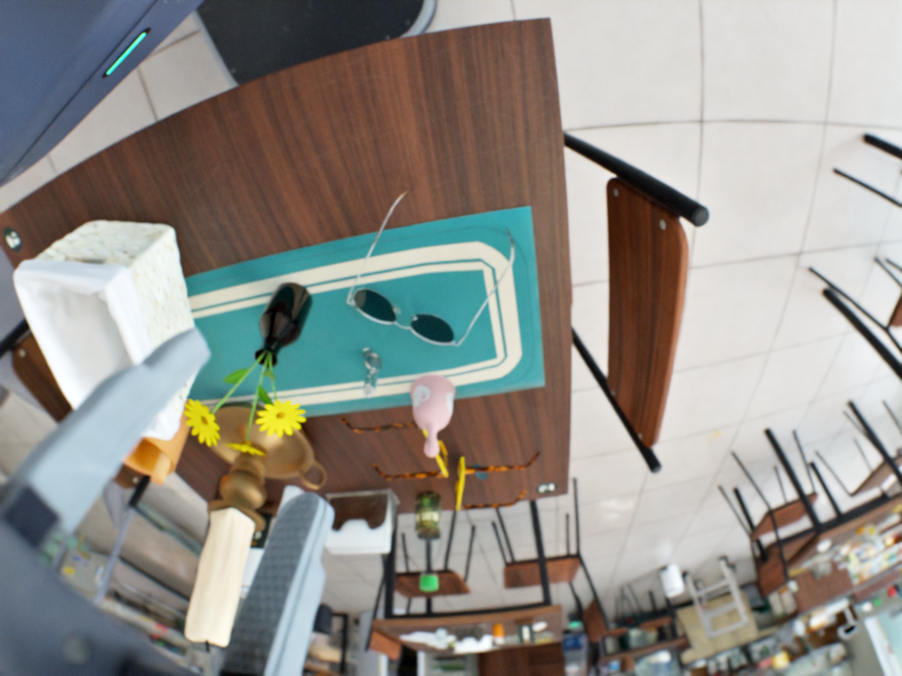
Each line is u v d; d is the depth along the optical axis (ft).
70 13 0.347
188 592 12.600
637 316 1.765
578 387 5.592
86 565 5.187
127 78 2.784
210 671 8.121
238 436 1.994
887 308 5.030
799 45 2.831
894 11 2.364
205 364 1.791
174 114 1.106
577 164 3.728
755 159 3.643
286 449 2.119
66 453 0.198
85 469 0.208
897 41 2.567
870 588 8.750
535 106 1.205
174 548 9.437
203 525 8.226
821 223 4.096
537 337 1.776
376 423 2.090
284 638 0.321
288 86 1.111
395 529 6.296
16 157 0.507
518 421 2.126
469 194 1.385
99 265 1.025
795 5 2.582
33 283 0.960
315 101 1.152
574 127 3.504
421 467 2.350
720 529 9.705
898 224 4.053
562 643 16.420
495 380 1.922
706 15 2.779
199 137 1.171
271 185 1.312
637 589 12.522
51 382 1.724
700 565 11.718
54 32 0.357
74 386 1.268
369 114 1.196
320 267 1.518
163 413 1.337
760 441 6.976
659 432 1.883
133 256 1.135
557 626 5.445
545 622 5.166
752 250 4.342
